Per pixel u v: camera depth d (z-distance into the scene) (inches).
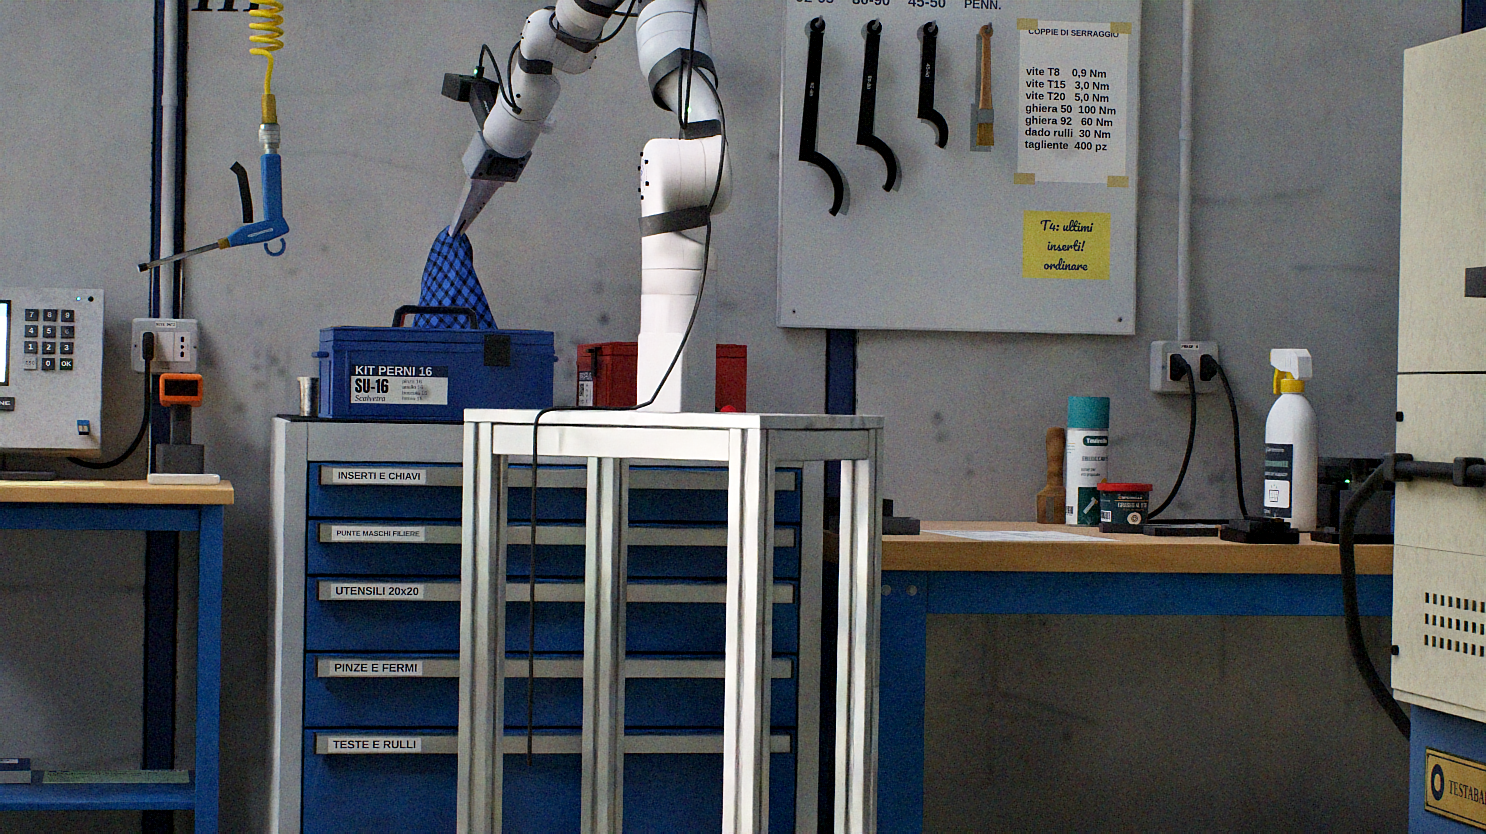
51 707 187.28
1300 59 200.42
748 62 194.22
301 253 189.58
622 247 192.97
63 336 183.60
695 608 165.97
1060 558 169.41
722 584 164.96
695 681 166.01
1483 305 99.63
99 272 187.52
